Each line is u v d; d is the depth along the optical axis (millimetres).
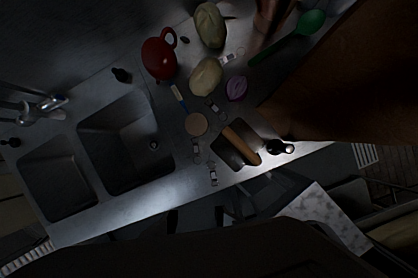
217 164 332
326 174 1198
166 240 64
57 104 290
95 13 209
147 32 282
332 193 1108
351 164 1172
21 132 357
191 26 294
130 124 506
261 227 77
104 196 365
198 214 1328
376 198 1174
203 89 278
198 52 301
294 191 367
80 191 522
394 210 720
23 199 472
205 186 341
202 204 1311
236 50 291
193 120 300
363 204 1103
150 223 1379
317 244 61
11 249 546
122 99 338
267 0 218
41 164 435
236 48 295
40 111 286
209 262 52
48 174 444
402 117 87
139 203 360
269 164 324
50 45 221
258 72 299
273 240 65
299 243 63
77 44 241
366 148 1149
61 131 349
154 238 66
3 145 367
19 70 234
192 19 292
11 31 182
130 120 482
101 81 323
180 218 1347
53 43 221
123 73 307
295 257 54
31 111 272
